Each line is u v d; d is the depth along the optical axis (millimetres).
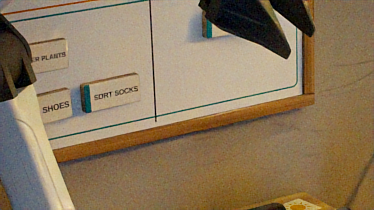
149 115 1390
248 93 1459
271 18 1022
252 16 1036
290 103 1493
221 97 1439
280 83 1482
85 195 1391
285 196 1510
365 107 1592
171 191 1456
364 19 1550
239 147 1495
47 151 1183
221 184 1495
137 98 1359
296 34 1475
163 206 1456
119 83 1341
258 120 1500
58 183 1189
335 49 1537
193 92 1415
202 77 1416
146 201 1440
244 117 1460
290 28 1468
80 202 1390
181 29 1382
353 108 1581
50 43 1281
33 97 1182
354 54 1557
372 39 1567
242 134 1492
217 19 1051
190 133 1448
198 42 1400
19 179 1172
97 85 1326
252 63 1450
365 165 1621
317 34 1514
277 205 1396
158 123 1400
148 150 1422
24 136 1154
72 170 1372
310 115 1544
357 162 1611
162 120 1402
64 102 1309
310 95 1508
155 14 1357
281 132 1525
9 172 1172
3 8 1154
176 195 1462
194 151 1459
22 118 1149
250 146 1504
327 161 1581
